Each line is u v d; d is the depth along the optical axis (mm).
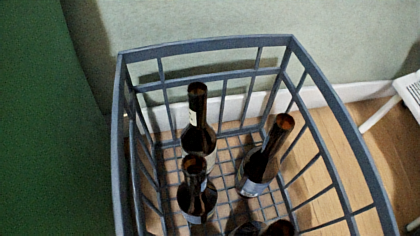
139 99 420
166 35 314
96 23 262
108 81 361
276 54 391
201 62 376
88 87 266
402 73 529
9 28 88
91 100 275
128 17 271
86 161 230
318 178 452
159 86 329
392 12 310
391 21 333
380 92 581
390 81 544
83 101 244
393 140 512
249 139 507
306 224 393
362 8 307
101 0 235
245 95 469
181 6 277
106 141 326
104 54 312
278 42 304
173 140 473
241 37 286
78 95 228
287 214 400
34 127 128
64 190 162
